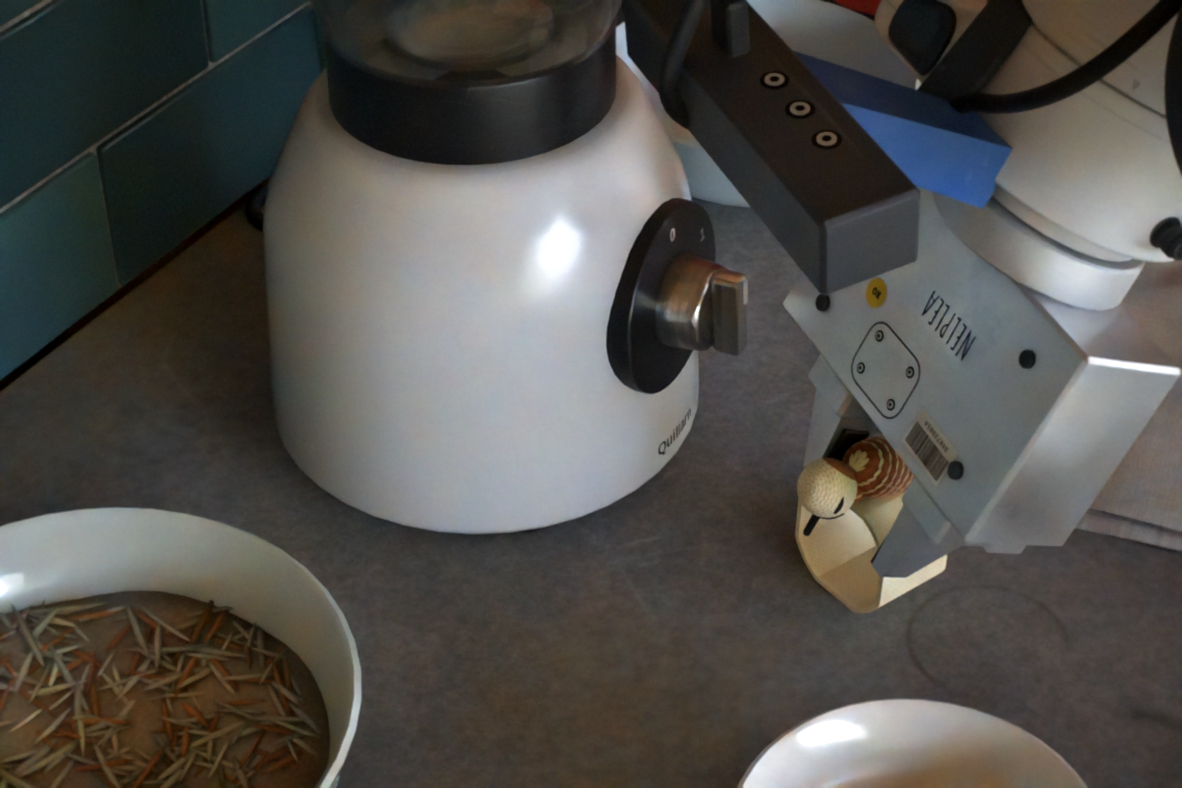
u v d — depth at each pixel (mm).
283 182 737
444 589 752
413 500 753
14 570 679
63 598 689
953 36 650
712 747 692
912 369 671
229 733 641
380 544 771
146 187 887
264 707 649
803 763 647
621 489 770
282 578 664
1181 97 505
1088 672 716
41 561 682
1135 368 623
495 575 758
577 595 750
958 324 655
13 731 637
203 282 903
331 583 755
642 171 724
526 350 713
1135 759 684
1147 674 715
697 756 689
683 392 783
